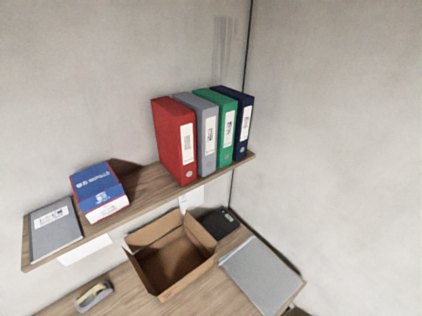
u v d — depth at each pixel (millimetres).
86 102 482
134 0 423
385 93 443
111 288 821
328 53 513
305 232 860
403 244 531
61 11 354
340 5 440
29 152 446
